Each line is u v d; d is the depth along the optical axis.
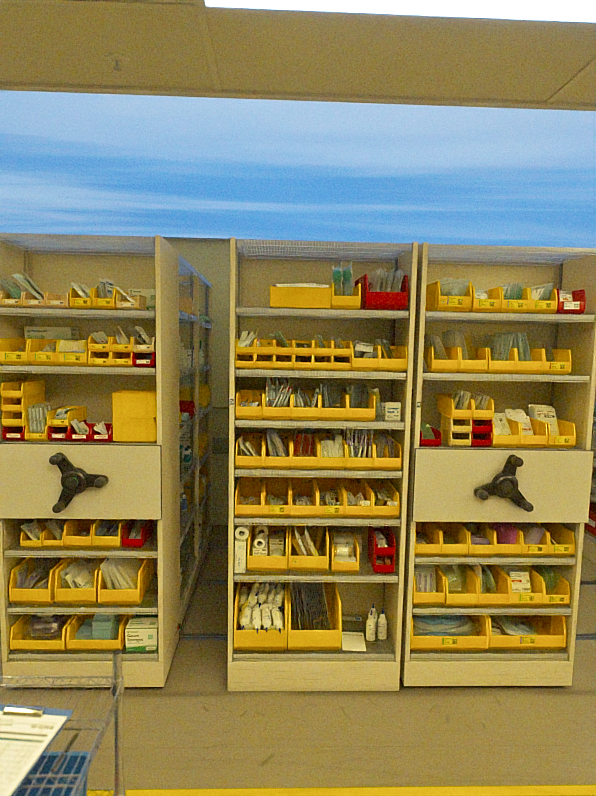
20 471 2.771
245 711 2.819
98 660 2.949
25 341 3.008
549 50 1.722
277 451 2.955
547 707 2.896
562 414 3.156
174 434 3.173
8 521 2.933
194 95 2.060
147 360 2.779
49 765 1.513
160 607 2.907
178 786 2.338
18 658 2.918
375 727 2.720
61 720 1.360
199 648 3.386
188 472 3.759
